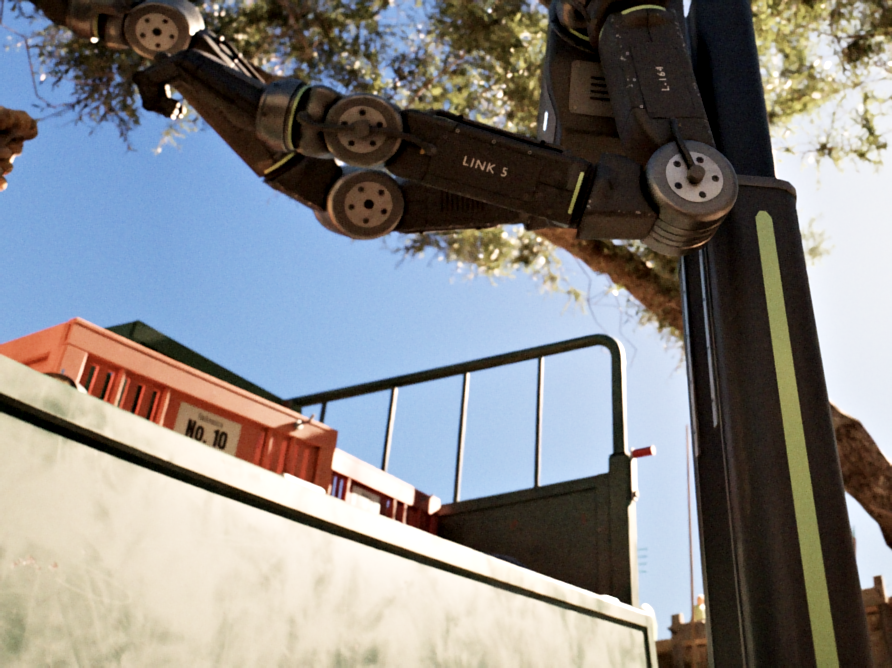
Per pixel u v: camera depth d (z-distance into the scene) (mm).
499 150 744
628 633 1484
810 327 869
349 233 993
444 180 730
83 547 549
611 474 1799
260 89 694
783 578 699
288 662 703
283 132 691
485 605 1056
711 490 845
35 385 548
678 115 845
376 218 1014
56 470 548
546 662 1161
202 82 665
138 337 1562
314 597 763
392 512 1640
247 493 721
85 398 586
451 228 1142
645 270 4595
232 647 649
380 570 874
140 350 888
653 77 857
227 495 700
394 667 842
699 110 860
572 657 1243
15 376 535
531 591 1183
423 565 953
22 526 509
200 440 936
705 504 864
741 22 1145
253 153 934
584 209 765
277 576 726
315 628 751
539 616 1186
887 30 4321
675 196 782
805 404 807
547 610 1216
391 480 1659
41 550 516
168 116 676
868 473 4173
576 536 1753
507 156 746
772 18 4585
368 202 1006
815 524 736
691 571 4810
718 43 1104
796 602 689
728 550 771
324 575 787
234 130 917
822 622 685
